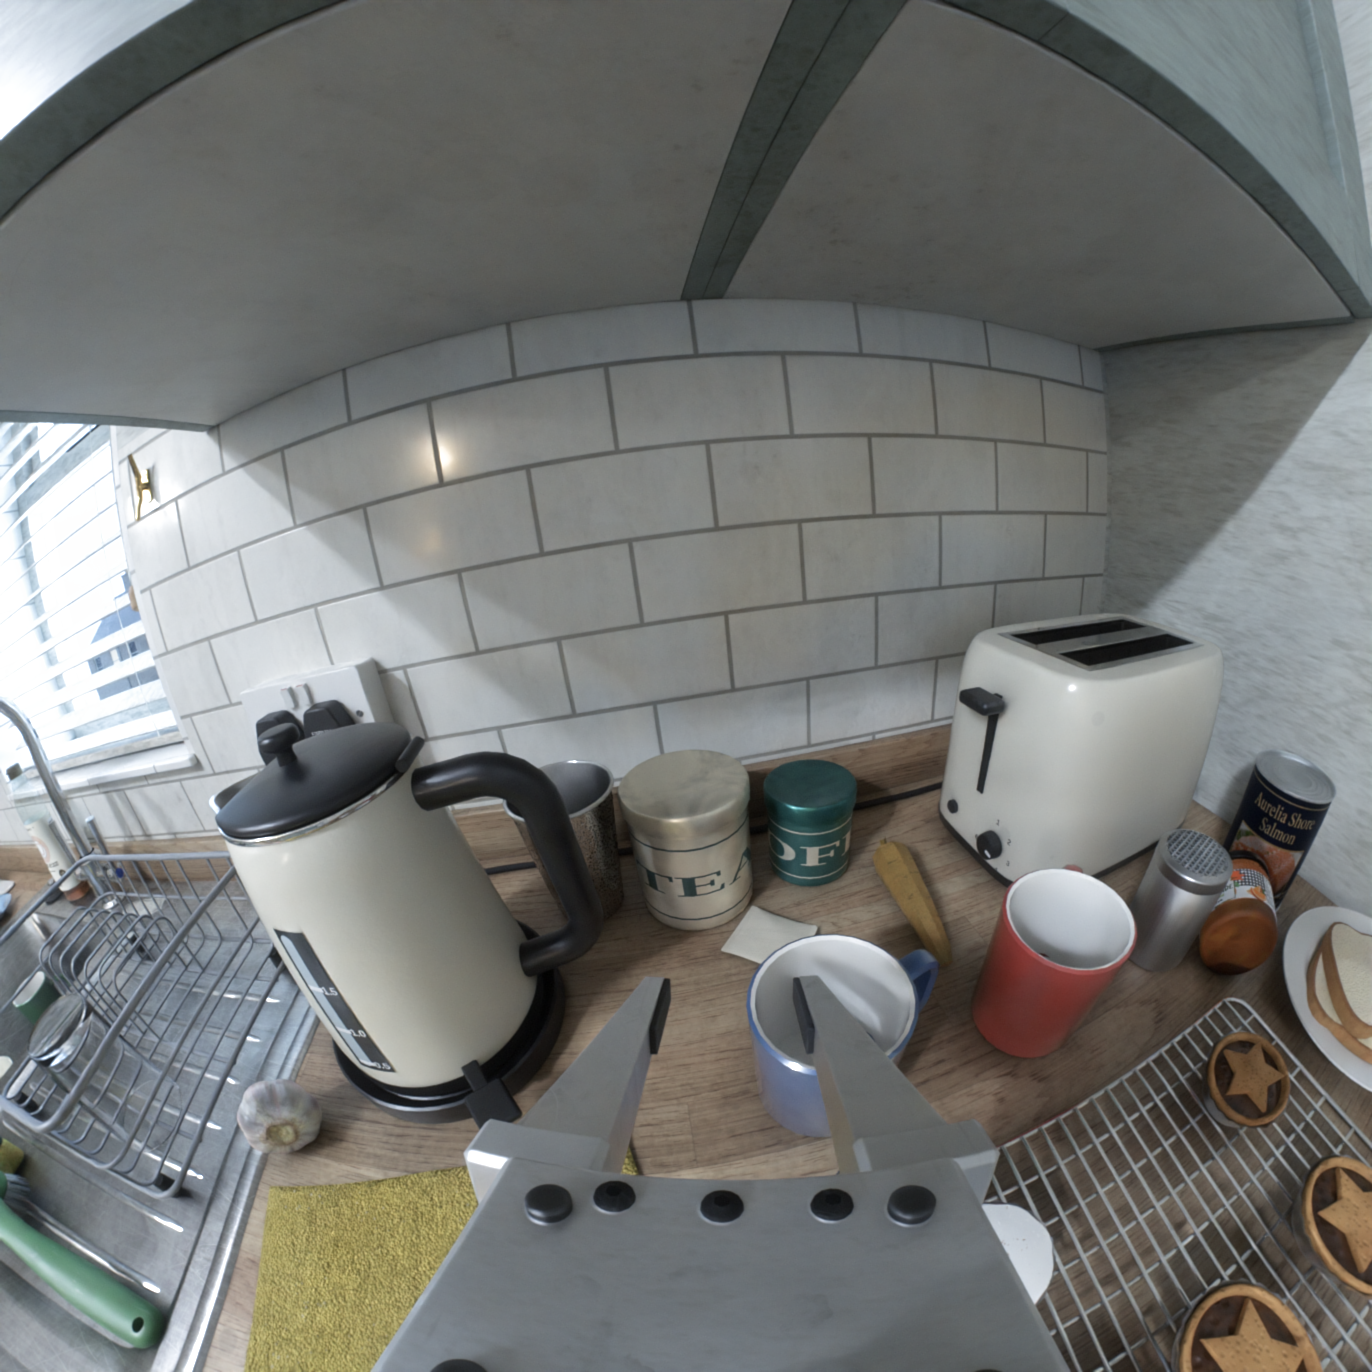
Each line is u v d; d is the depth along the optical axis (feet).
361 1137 0.644
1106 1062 0.605
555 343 1.068
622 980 1.063
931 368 1.194
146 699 1.346
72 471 0.931
